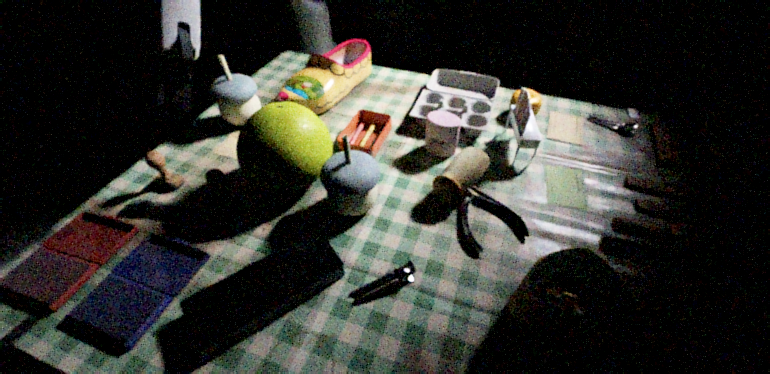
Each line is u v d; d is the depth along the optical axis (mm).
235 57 2490
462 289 446
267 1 3336
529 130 585
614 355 389
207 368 379
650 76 1811
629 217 531
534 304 360
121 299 421
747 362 370
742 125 1922
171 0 417
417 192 567
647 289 429
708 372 363
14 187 1563
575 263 387
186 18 432
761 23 2772
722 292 444
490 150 644
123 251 485
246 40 2701
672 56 2523
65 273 446
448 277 458
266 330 408
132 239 499
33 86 2193
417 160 623
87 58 2470
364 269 466
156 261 472
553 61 1929
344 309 426
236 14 3090
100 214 532
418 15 1922
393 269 466
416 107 689
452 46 2631
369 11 1760
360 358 386
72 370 377
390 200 555
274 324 413
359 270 465
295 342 398
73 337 402
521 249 489
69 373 375
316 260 445
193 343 371
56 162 1683
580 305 367
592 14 1794
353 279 455
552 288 380
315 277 427
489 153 638
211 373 375
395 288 446
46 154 1725
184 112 1992
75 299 434
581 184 580
